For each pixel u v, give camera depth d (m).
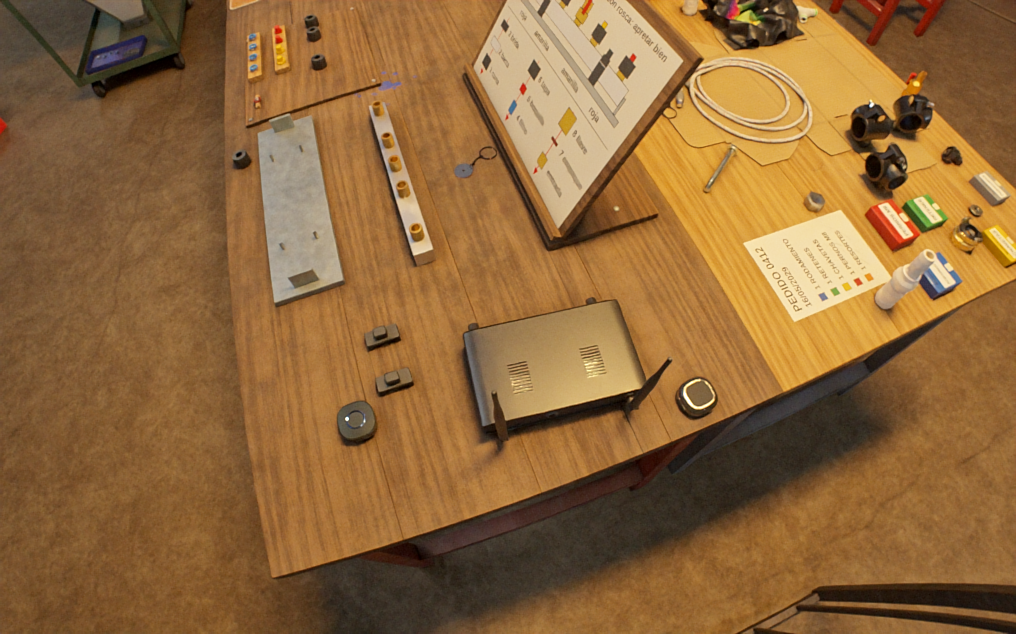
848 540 1.262
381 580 1.268
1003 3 2.549
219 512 1.352
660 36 0.607
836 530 1.278
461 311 0.758
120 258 1.804
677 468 1.318
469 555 1.298
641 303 0.755
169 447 1.445
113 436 1.461
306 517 0.621
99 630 1.189
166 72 2.388
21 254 1.841
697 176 0.870
